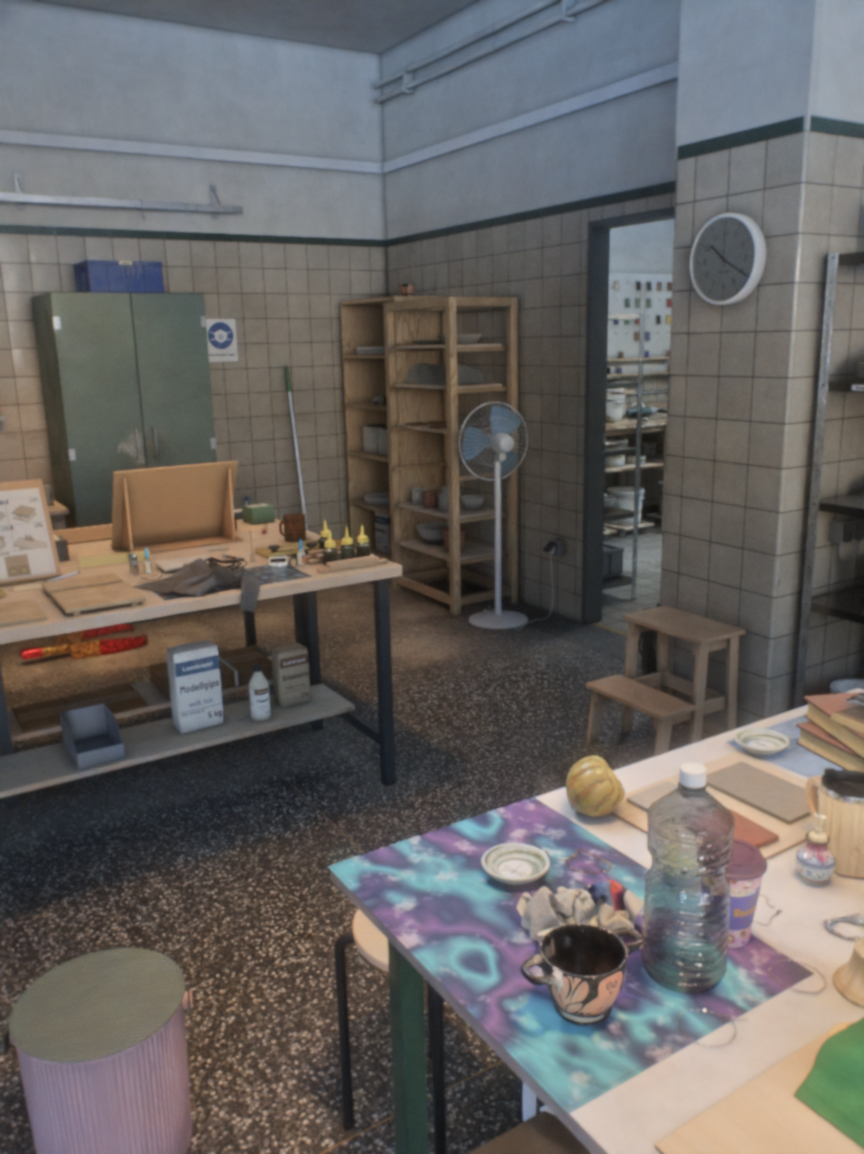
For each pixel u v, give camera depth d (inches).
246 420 236.32
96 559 125.85
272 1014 86.45
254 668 132.32
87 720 127.89
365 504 248.47
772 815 57.82
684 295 135.83
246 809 124.65
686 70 129.66
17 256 202.00
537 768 134.60
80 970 72.67
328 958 94.13
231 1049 82.27
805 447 127.33
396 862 54.17
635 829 57.26
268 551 132.00
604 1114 36.34
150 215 214.72
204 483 136.41
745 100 122.40
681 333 137.44
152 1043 66.34
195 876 109.20
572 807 58.84
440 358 228.66
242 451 237.34
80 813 124.60
